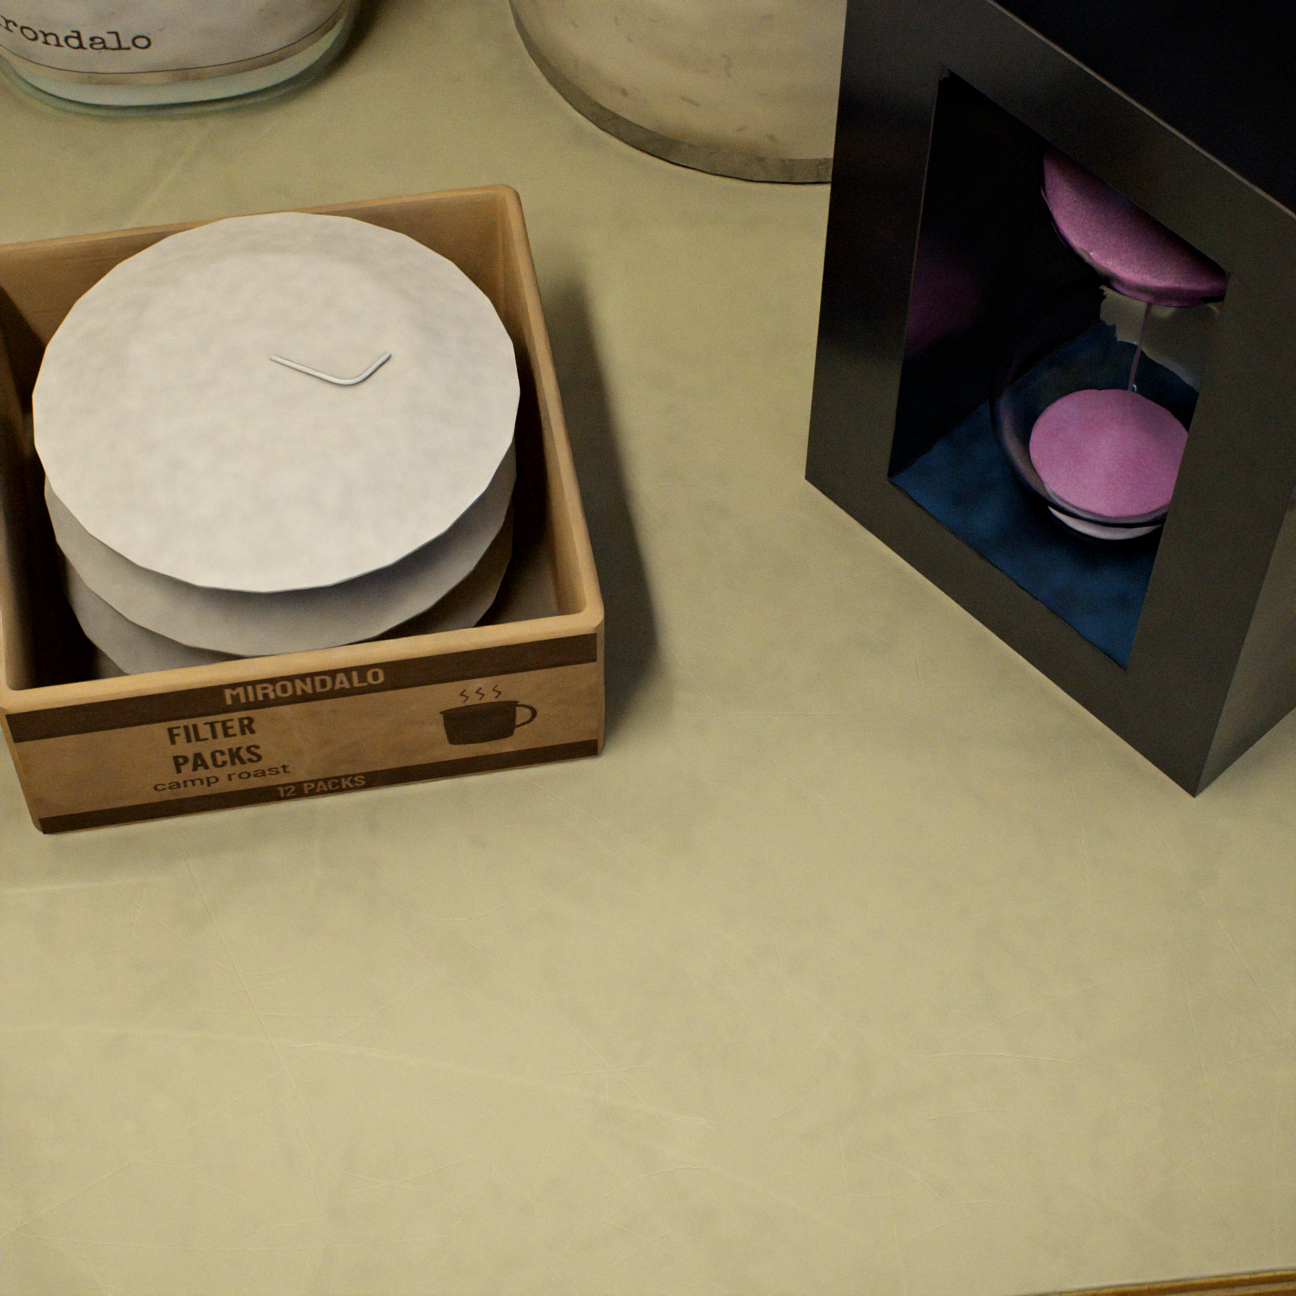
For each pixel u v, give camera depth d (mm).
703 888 537
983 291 540
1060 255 555
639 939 531
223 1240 498
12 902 533
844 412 560
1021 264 544
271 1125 510
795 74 602
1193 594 508
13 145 634
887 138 495
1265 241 437
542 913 534
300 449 512
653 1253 498
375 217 568
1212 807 548
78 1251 497
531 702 531
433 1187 504
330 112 641
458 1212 502
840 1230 501
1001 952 531
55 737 513
